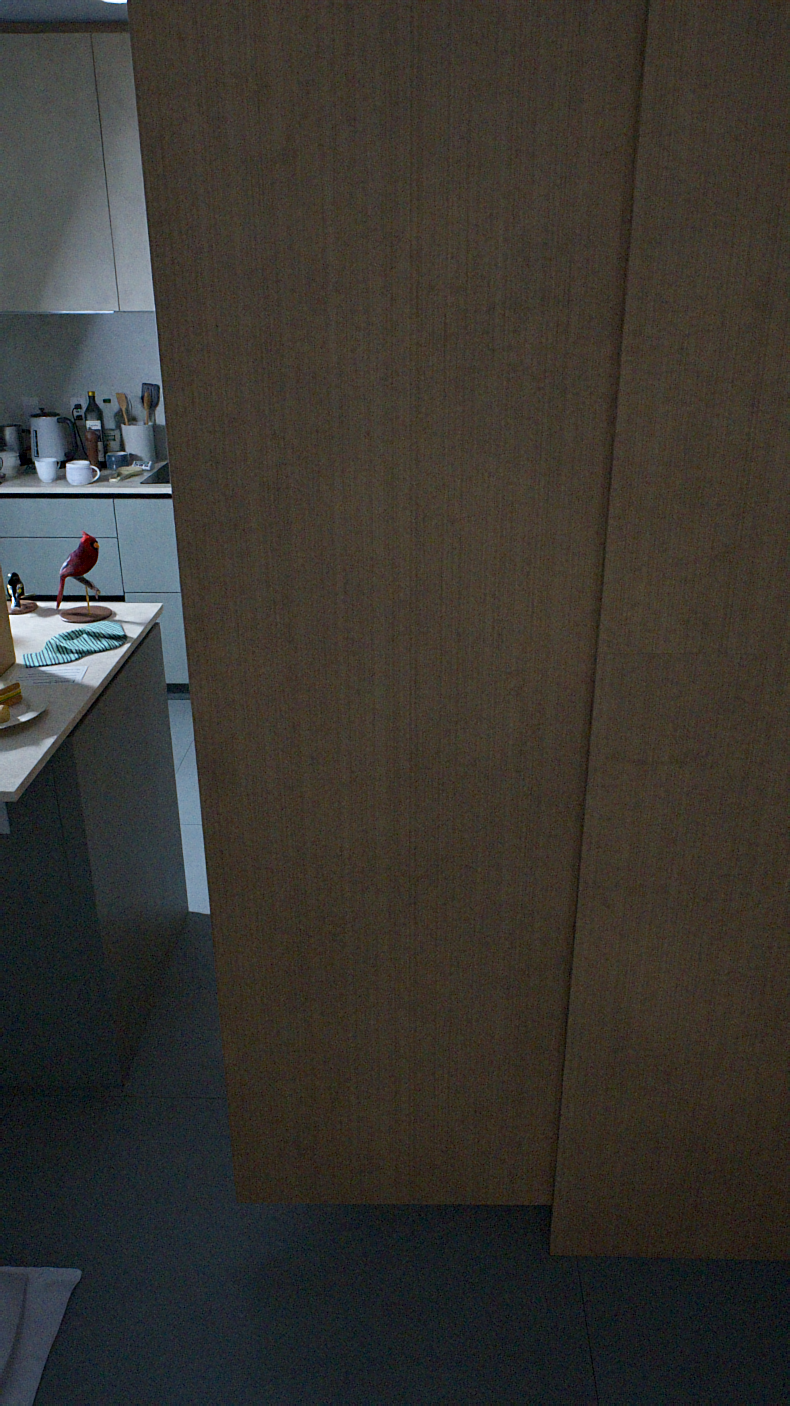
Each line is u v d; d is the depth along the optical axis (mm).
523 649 1440
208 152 1197
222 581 1405
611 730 1463
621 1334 1750
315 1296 1816
